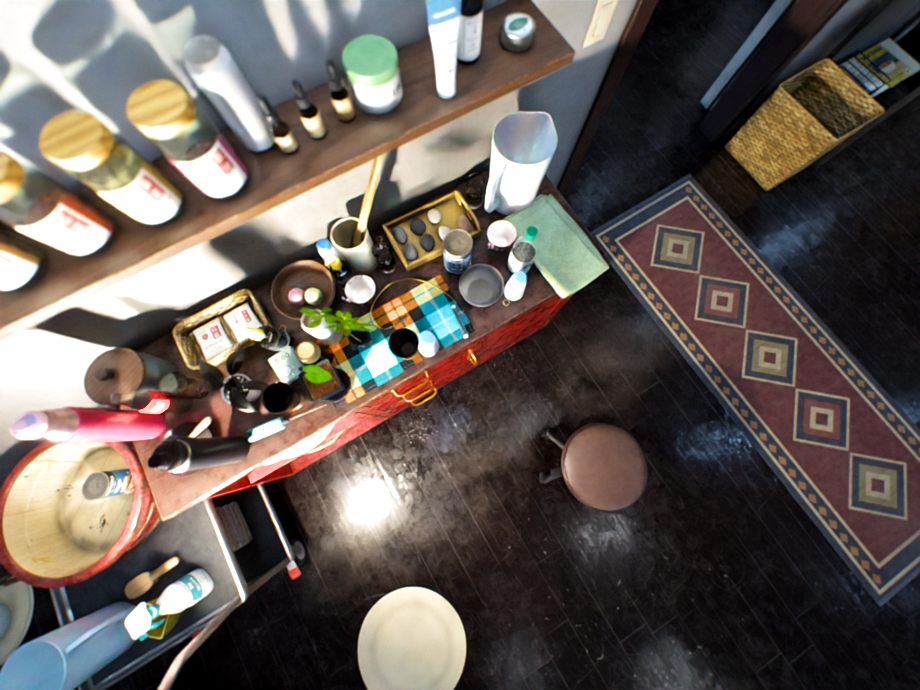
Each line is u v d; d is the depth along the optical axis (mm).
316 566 1631
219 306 1006
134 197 528
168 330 1049
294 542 1589
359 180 931
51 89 487
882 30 2062
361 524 1672
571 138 1301
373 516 1680
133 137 586
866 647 1556
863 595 1603
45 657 993
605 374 1837
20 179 462
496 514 1682
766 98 2027
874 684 1525
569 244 1082
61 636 941
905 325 1898
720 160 2140
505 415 1789
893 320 1905
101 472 1100
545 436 1736
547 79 973
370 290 1054
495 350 1626
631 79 2282
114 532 1164
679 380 1830
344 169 639
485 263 1089
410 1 627
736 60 1965
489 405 1801
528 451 1748
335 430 1336
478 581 1616
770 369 1840
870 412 1788
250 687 1523
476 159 1114
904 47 2193
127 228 598
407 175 1011
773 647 1556
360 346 1026
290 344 1030
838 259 1988
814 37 1651
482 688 1522
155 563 1167
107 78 507
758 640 1562
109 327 917
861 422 1777
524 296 1064
